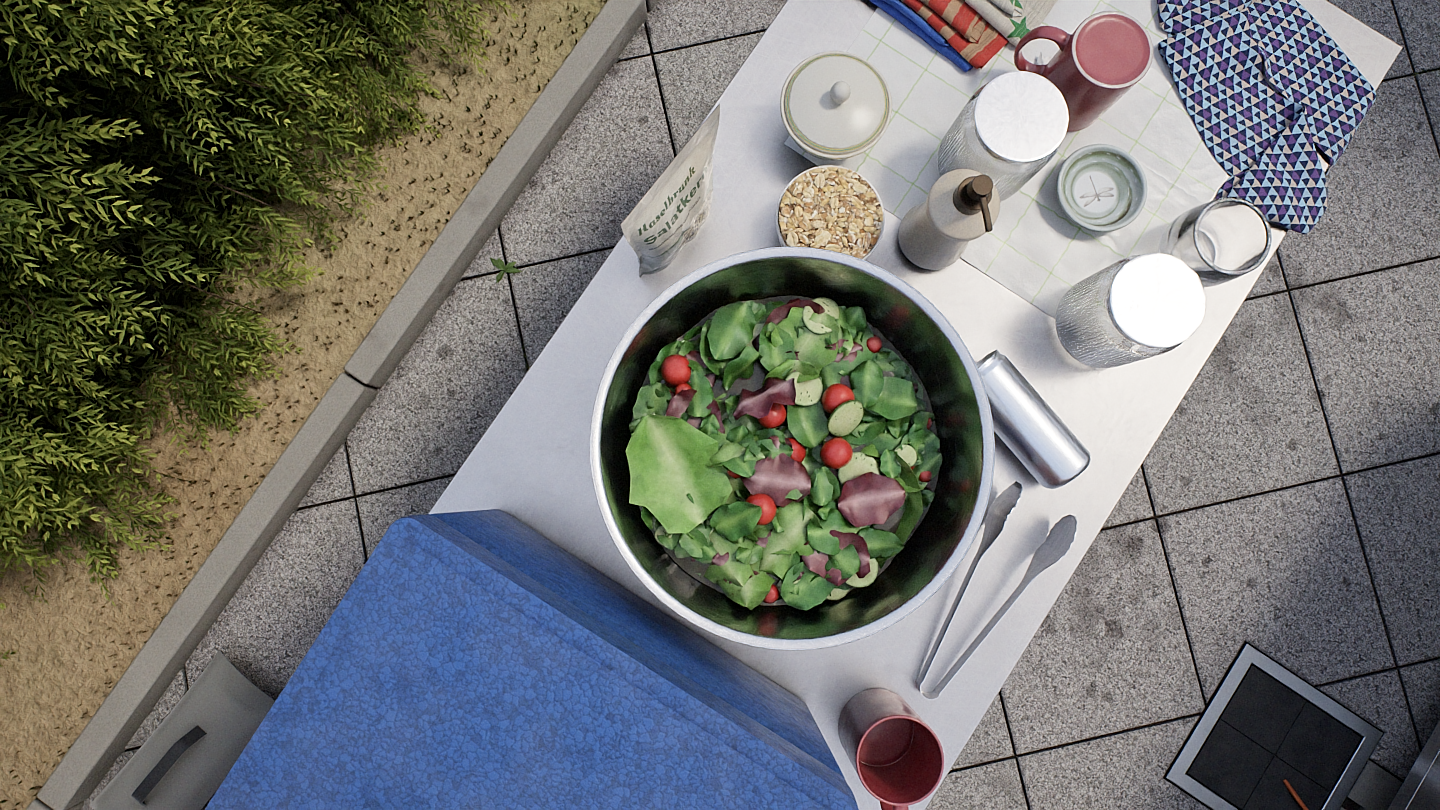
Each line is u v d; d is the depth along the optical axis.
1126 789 1.592
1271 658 1.625
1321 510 1.641
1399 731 1.603
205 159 1.440
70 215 1.092
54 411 1.466
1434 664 1.614
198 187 1.445
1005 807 1.588
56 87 1.162
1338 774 1.597
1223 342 1.669
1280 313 1.675
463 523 0.659
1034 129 0.757
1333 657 1.616
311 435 1.576
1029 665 1.612
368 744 0.571
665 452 0.764
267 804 0.567
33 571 1.511
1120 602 1.623
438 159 1.702
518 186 1.662
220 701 1.520
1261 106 0.878
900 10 0.873
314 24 1.498
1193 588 1.627
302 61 1.432
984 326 0.860
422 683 0.575
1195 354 0.858
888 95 0.818
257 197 1.694
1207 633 1.620
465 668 0.575
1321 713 1.607
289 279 1.679
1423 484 1.645
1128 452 0.848
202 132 1.472
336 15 1.542
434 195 1.695
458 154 1.703
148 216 1.280
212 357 1.601
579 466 0.846
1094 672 1.611
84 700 1.605
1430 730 1.603
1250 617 1.622
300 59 1.429
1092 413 0.852
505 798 0.568
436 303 1.648
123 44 0.995
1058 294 0.862
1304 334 1.673
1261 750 1.600
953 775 1.594
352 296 1.677
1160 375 0.856
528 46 1.724
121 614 1.620
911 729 0.820
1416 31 1.728
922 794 0.729
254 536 1.560
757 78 0.883
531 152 1.626
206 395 1.579
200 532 1.634
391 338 1.589
